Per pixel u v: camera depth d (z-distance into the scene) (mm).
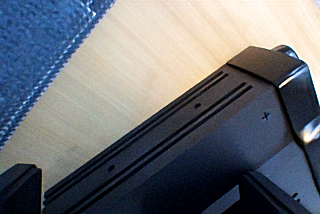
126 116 115
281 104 98
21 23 85
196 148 91
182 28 110
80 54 100
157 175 89
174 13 107
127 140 115
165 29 108
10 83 90
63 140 108
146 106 116
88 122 110
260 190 87
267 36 126
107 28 100
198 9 110
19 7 84
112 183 95
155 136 105
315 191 117
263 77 97
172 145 98
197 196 98
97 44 101
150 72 112
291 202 77
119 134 116
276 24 126
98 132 113
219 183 100
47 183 112
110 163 105
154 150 101
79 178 108
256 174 98
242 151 99
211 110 100
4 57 87
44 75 92
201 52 117
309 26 133
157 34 108
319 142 104
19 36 86
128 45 105
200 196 99
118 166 101
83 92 105
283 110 99
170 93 118
